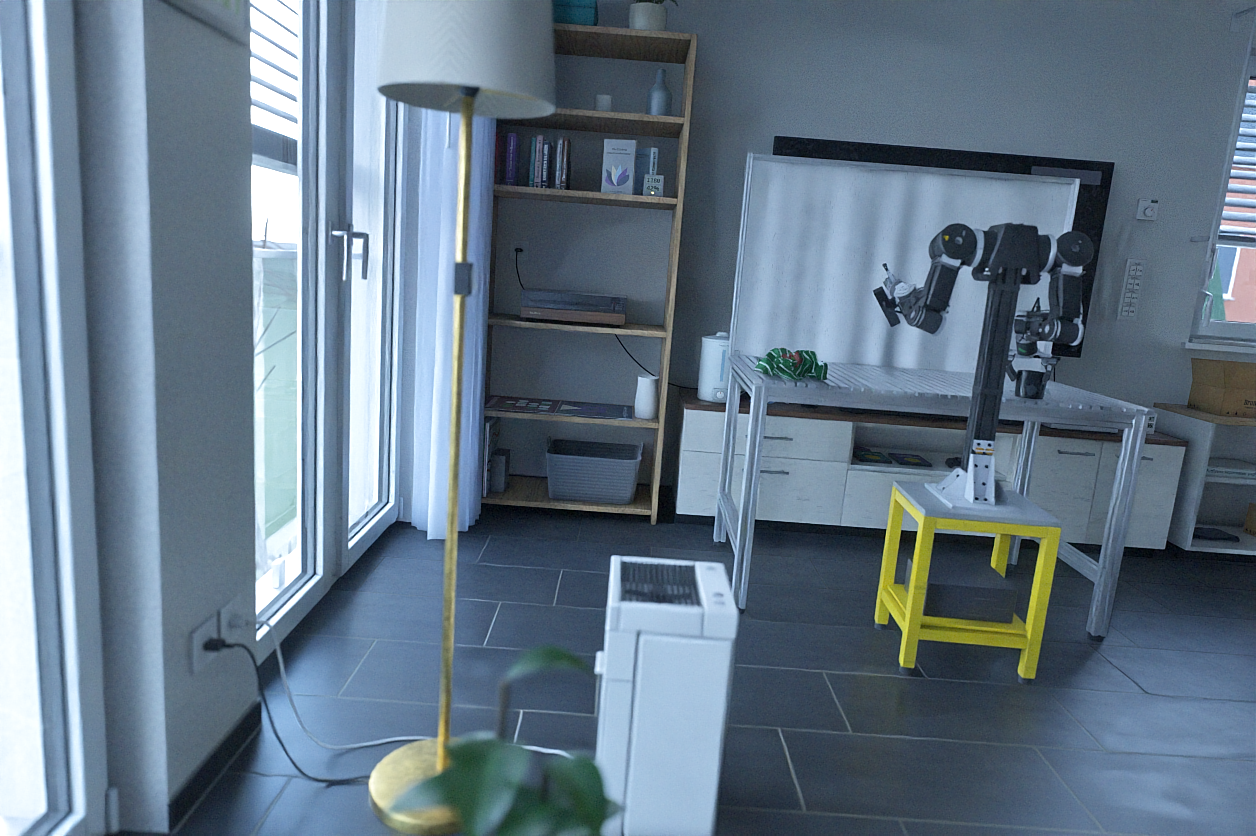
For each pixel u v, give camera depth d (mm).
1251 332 3781
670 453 3813
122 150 1258
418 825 1516
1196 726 2125
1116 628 2722
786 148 3490
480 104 1553
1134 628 2734
